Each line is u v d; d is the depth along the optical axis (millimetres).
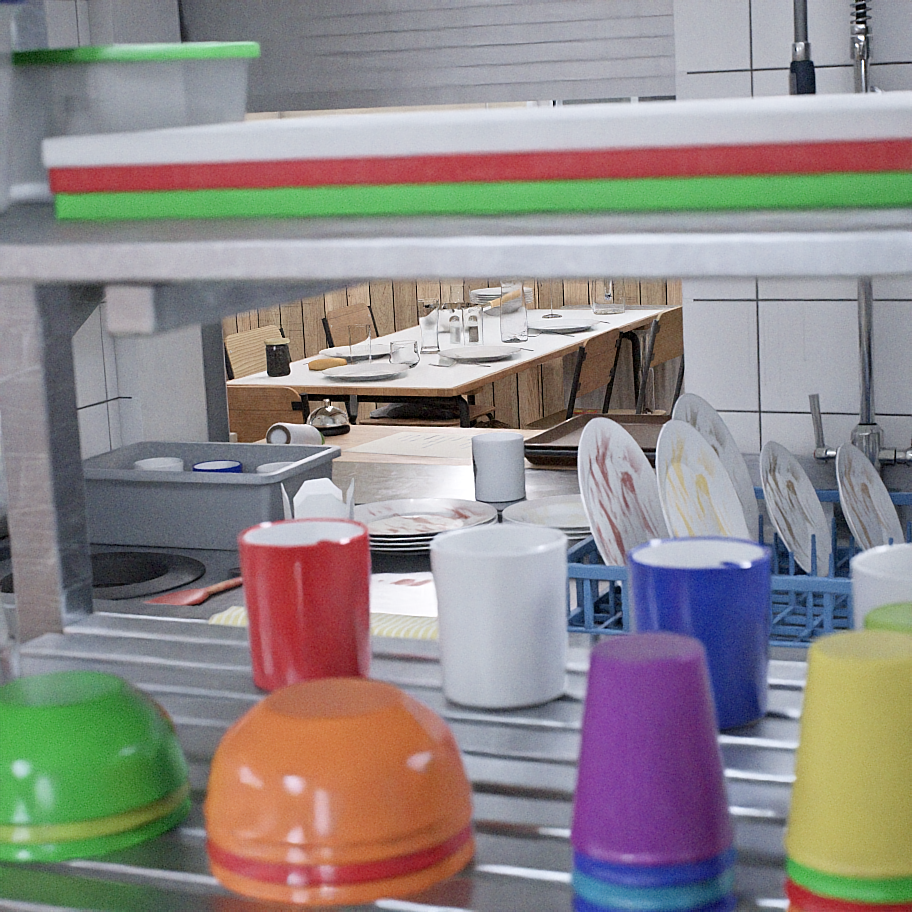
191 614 2701
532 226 863
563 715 1208
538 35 3335
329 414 4001
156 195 1014
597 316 7247
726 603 1149
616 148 919
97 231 952
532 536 1272
